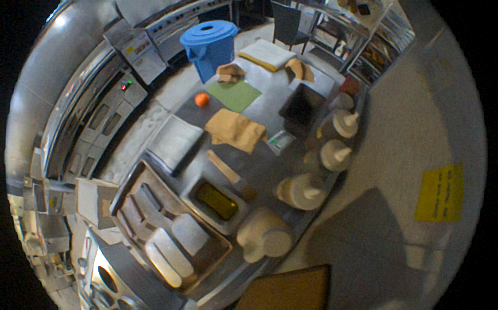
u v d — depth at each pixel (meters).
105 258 0.354
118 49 0.796
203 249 0.368
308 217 0.307
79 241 0.967
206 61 1.136
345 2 0.819
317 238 0.250
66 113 0.506
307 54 1.814
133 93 1.229
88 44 0.539
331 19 1.312
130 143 1.436
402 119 0.165
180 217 0.390
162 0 0.873
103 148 1.224
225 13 1.535
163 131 0.445
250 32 1.981
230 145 0.453
